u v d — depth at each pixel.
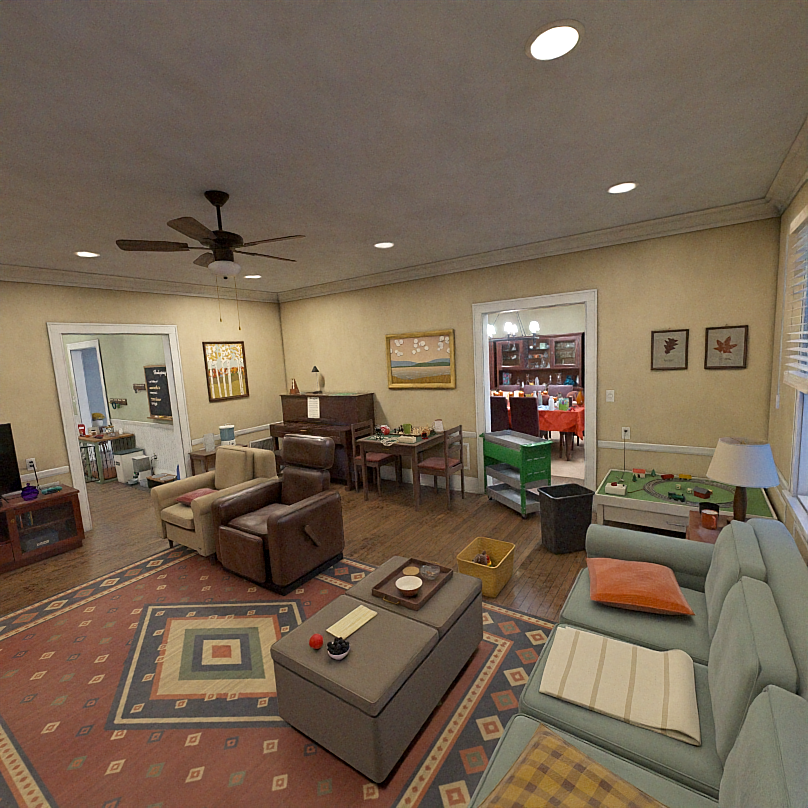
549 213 3.278
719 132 2.121
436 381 5.149
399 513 4.545
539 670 1.668
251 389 6.200
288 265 4.587
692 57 1.539
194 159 2.095
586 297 4.059
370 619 2.067
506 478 4.359
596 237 3.906
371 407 5.687
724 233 3.427
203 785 1.726
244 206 2.768
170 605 3.034
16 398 4.042
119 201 2.569
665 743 1.324
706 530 2.490
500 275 4.522
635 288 3.833
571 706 1.488
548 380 9.360
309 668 1.776
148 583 3.360
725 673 1.300
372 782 1.700
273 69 1.478
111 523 4.727
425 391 5.266
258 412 6.312
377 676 1.702
